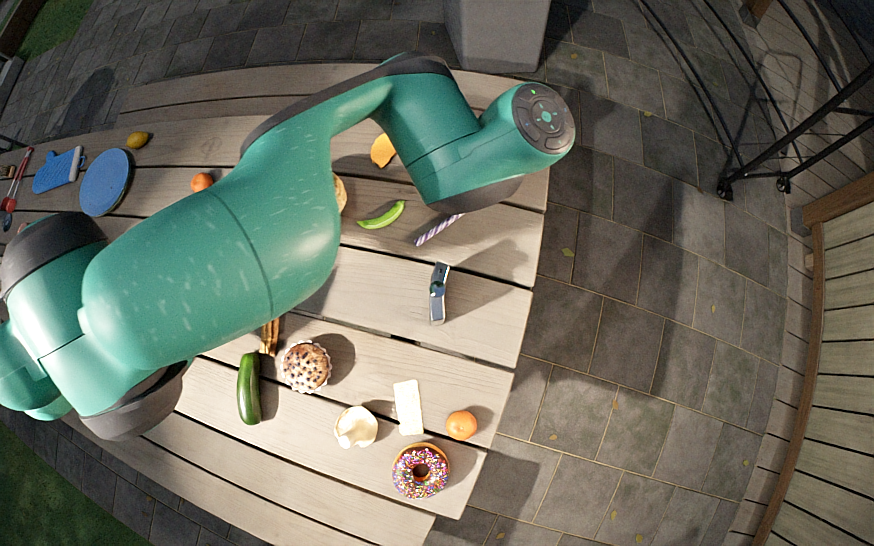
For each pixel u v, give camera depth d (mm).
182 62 1896
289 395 745
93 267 222
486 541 1155
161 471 1266
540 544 1052
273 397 760
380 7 1361
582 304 1040
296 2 1566
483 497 1179
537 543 1059
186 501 1760
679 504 774
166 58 1963
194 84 1271
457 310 609
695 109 694
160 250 214
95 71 2313
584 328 1035
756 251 608
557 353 1083
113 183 983
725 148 639
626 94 871
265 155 243
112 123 2143
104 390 282
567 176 1048
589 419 1013
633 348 937
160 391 290
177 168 894
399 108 299
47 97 2623
